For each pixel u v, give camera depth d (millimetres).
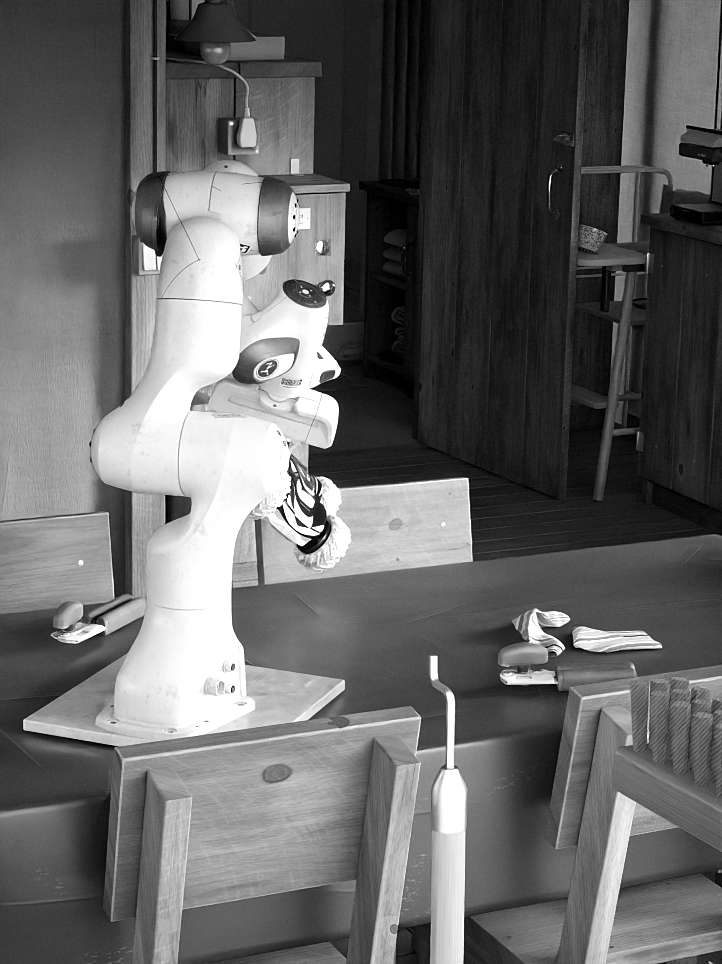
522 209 7125
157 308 2924
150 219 2975
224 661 2967
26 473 4352
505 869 3017
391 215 8752
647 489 7128
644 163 7925
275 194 2973
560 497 7121
